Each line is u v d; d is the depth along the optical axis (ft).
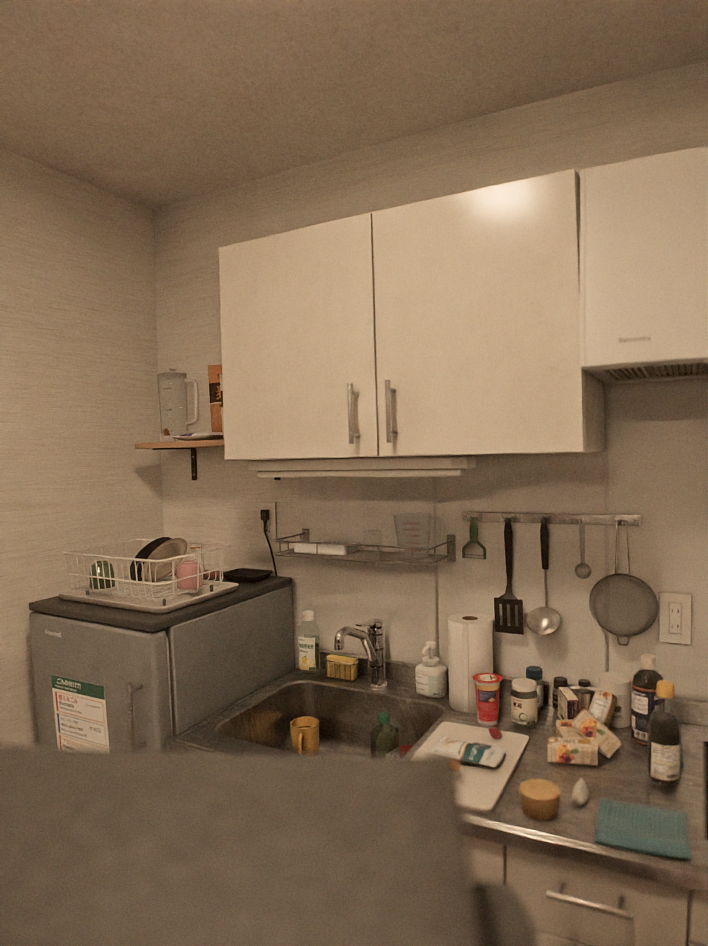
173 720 4.931
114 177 6.321
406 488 5.823
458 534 5.599
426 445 4.502
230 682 5.502
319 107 5.155
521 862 3.477
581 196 3.923
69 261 6.229
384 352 4.629
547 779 4.016
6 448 5.637
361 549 6.076
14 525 5.698
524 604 5.339
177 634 4.945
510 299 4.168
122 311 6.835
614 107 4.830
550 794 3.562
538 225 4.057
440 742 4.432
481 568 5.509
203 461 7.014
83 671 5.127
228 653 5.486
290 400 5.044
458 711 5.154
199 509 7.072
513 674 5.407
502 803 3.760
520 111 5.187
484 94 5.004
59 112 5.022
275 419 5.121
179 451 7.182
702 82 4.519
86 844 1.286
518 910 1.492
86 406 6.418
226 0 3.816
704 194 3.556
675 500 4.743
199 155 5.936
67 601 5.498
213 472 6.951
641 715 4.349
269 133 5.567
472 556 5.544
